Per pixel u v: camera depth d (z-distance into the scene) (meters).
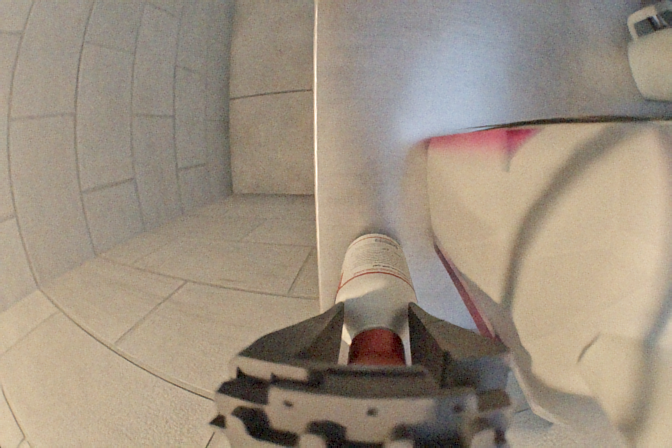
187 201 0.841
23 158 0.193
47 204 0.275
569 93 0.169
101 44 0.332
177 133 0.748
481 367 0.056
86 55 0.299
